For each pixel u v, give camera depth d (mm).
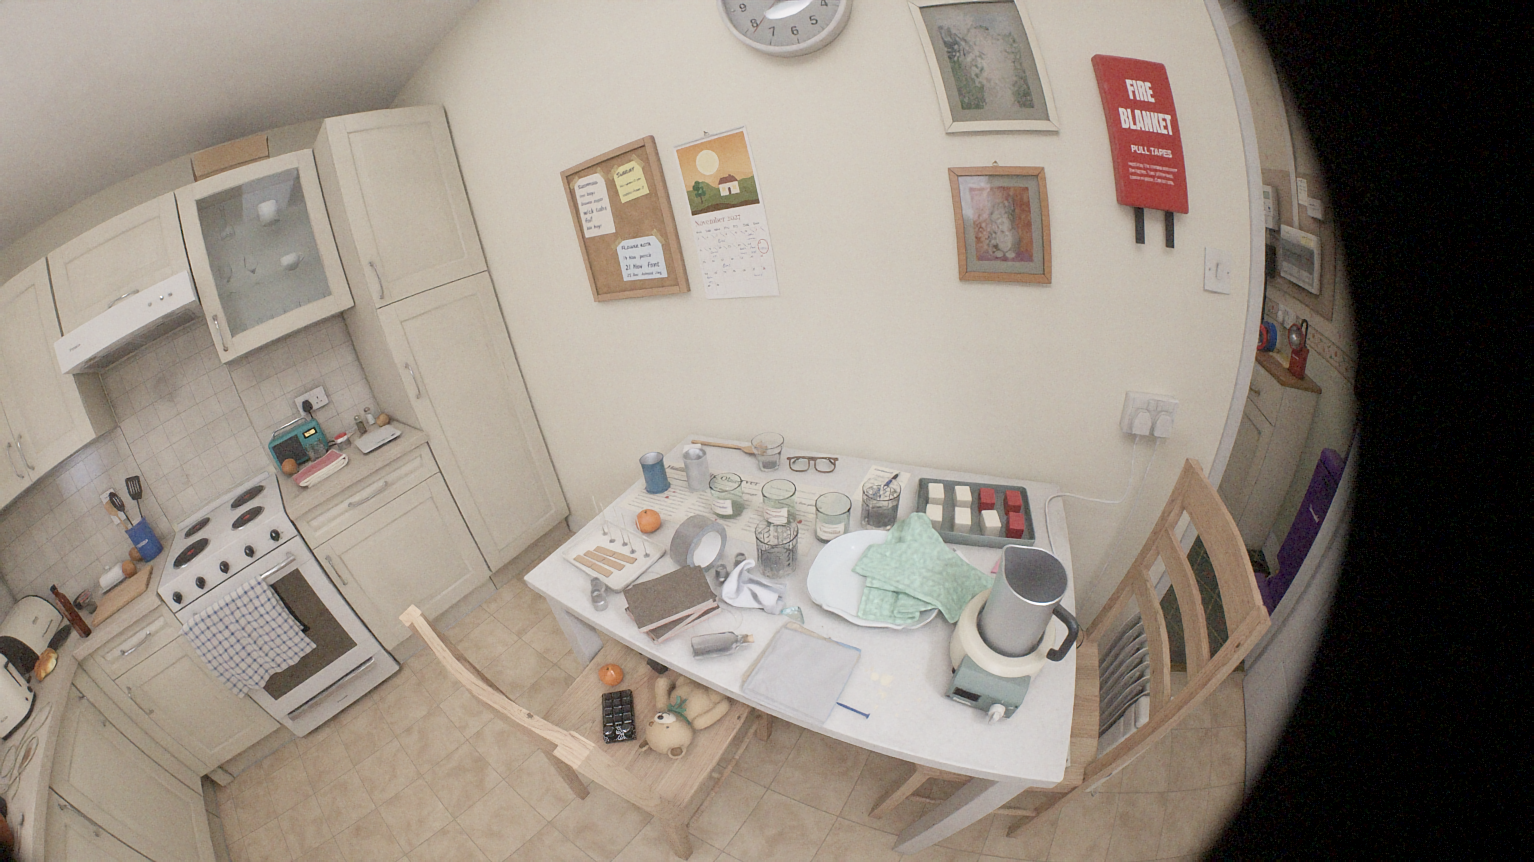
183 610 844
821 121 708
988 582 497
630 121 1000
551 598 850
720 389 1222
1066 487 607
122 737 465
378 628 1423
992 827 404
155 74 517
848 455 1022
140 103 570
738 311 1071
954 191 585
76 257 630
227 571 974
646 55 867
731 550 835
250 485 1455
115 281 784
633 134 1015
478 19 1109
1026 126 416
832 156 733
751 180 880
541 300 1582
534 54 1063
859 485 888
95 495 885
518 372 1856
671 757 680
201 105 830
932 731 356
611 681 868
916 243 699
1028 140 434
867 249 780
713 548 817
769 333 1039
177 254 962
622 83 951
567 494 2114
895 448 919
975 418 744
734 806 807
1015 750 258
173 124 805
